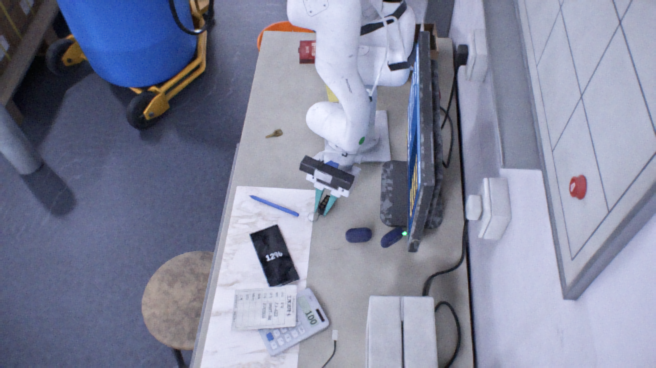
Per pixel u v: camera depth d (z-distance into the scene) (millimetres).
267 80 1673
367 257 1340
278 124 1576
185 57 2584
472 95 1434
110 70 2470
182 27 2419
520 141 836
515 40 958
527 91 891
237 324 1239
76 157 2465
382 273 1316
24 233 2254
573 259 678
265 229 1375
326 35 1053
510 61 930
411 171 1243
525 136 841
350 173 1310
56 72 2672
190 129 2543
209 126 2551
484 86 1295
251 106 1616
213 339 1233
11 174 2419
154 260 2176
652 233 523
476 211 1041
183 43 2524
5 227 2271
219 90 2675
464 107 1538
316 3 1027
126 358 1964
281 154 1517
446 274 1312
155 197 2340
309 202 1427
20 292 2111
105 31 2267
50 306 2078
